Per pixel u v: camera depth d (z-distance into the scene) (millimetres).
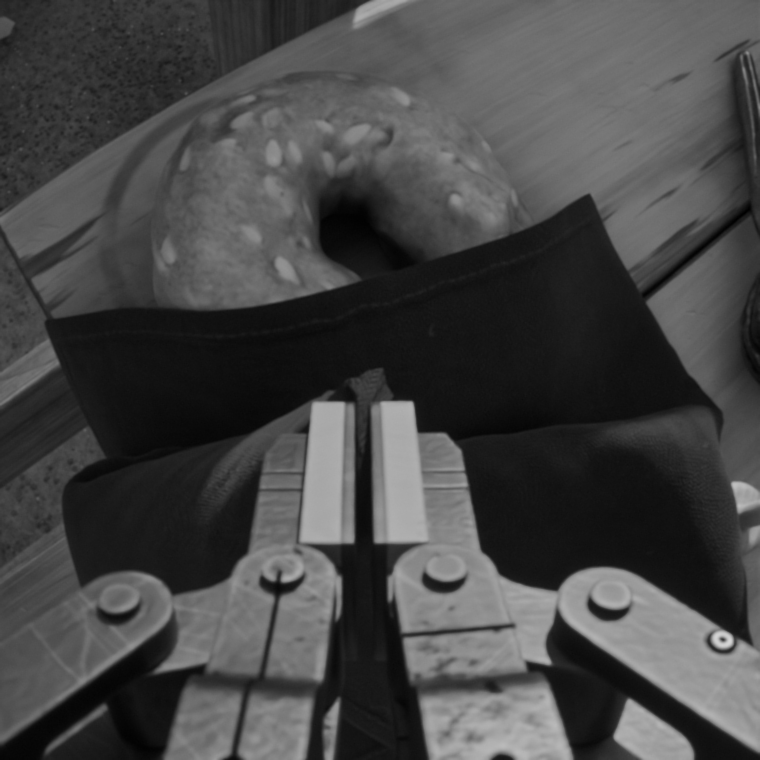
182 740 61
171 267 185
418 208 207
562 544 202
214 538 147
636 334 232
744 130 259
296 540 102
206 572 155
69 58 1262
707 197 259
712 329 244
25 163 1193
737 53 277
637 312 232
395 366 186
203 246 181
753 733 66
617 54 274
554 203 251
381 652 105
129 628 80
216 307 181
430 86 260
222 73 453
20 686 70
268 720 64
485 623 82
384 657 105
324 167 203
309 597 85
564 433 193
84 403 225
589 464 190
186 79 1267
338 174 206
